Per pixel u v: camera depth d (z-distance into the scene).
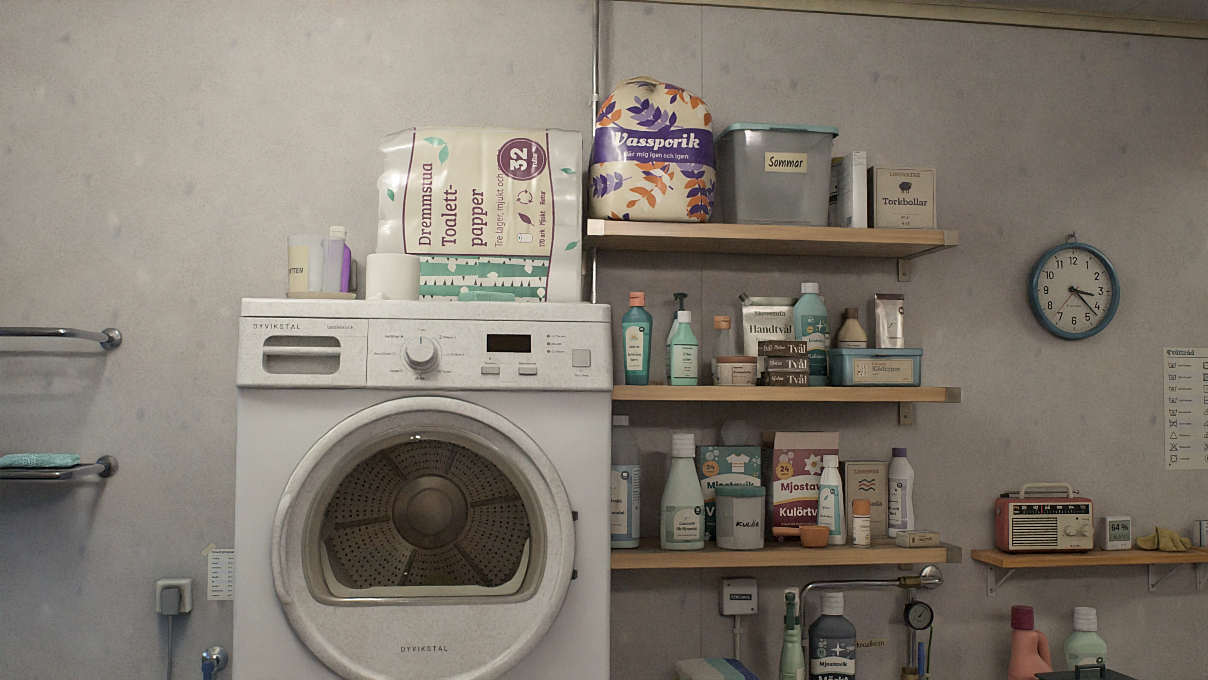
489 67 2.437
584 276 2.441
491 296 2.047
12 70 2.294
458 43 2.431
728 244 2.331
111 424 2.283
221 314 2.327
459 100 2.424
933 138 2.576
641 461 2.436
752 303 2.434
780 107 2.527
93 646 2.253
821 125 2.299
